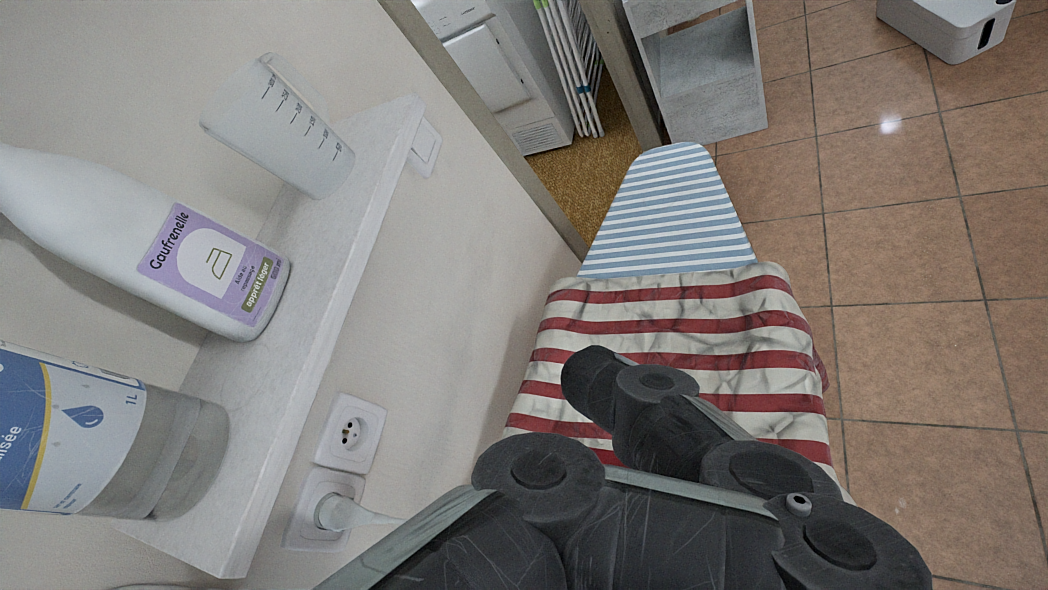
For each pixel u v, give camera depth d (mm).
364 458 576
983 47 1472
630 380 106
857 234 1420
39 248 348
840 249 1424
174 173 426
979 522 1022
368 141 458
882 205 1424
